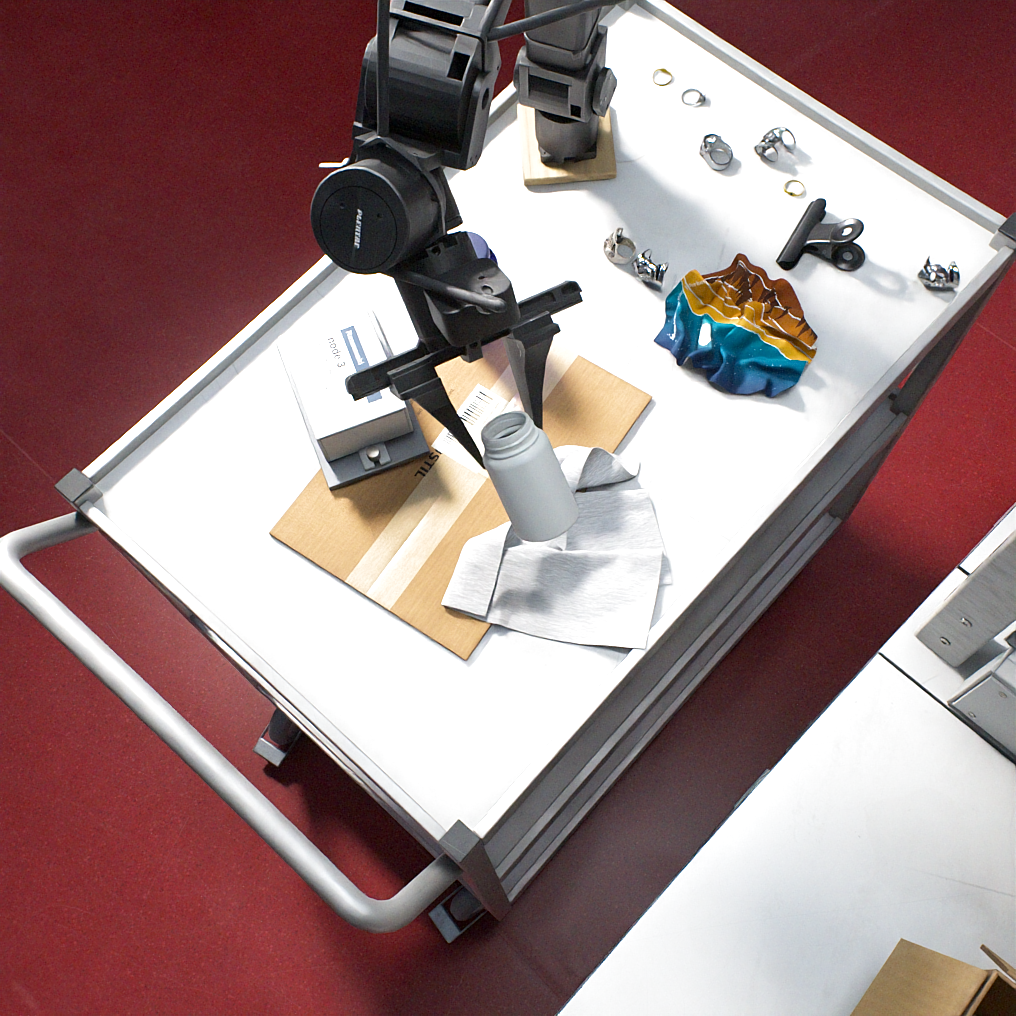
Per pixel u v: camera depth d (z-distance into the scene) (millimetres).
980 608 862
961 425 2017
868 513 1967
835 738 944
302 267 2177
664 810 1809
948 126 2228
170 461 1107
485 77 746
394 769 997
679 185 1195
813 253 1161
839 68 2285
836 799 928
